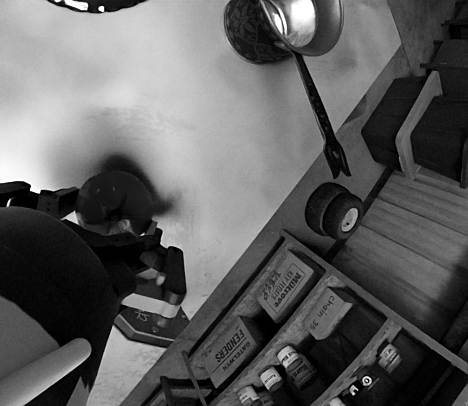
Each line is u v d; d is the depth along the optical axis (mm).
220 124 234
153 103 192
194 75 202
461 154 1113
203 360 1359
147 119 194
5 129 128
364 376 876
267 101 254
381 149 1635
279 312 1290
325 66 280
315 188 1599
